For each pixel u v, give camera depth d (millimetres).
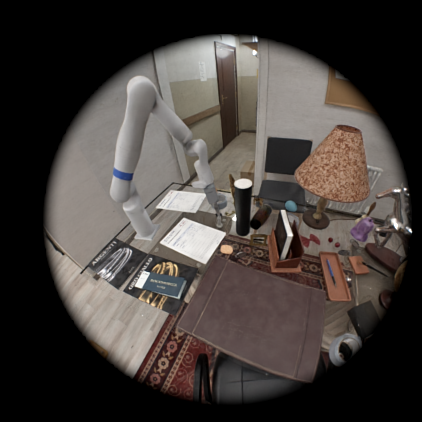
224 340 515
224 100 3278
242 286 651
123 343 1103
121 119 1409
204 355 578
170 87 1854
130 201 754
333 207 1842
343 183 576
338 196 593
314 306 568
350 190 577
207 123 2884
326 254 726
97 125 1212
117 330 1174
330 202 1785
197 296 630
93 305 1322
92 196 1339
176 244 837
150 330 1183
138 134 522
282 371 434
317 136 1504
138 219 787
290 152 1504
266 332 524
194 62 2095
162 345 1100
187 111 2288
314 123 1438
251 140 4126
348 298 569
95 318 1235
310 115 1406
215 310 590
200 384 466
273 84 1345
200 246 818
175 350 1076
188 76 2084
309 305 575
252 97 3998
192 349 1080
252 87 3831
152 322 1228
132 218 775
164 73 1671
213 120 3057
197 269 718
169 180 2296
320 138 1505
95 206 1385
